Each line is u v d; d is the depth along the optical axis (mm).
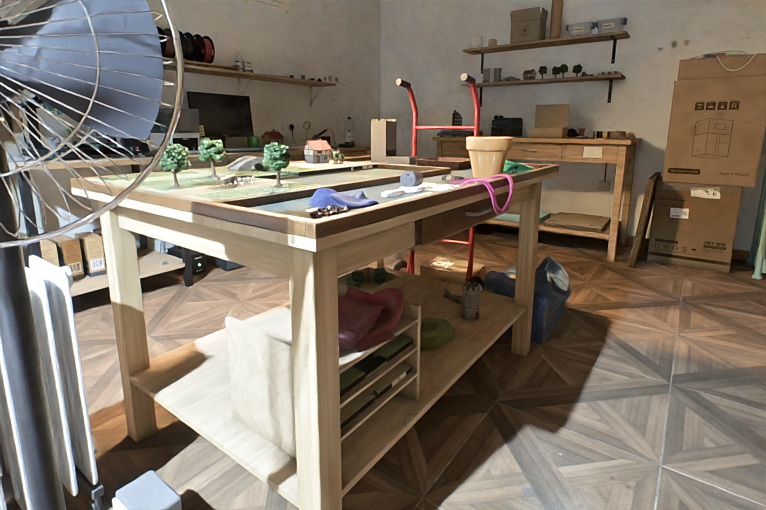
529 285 1678
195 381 1187
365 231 699
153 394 1130
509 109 3871
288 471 876
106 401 1444
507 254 3163
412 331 1077
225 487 1099
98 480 1030
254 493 1082
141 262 2480
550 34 3432
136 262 1188
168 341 1852
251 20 3282
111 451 1220
